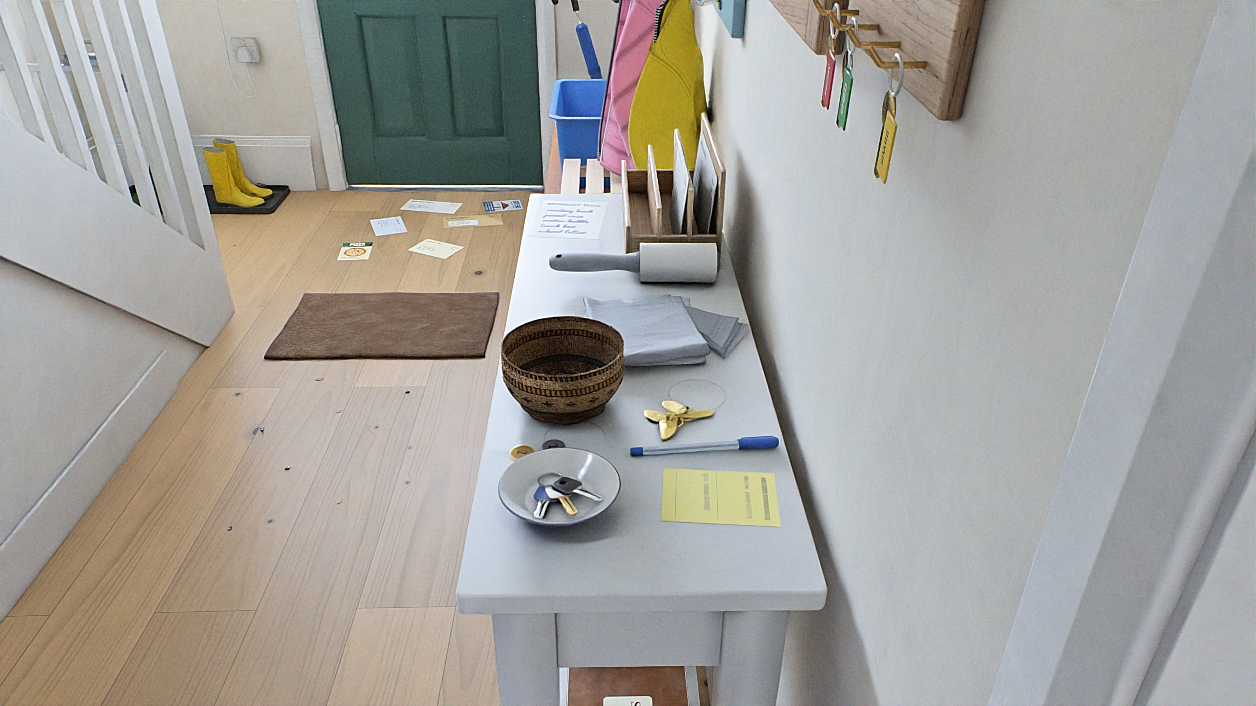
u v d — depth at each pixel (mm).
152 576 1856
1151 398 307
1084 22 381
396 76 3530
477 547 770
